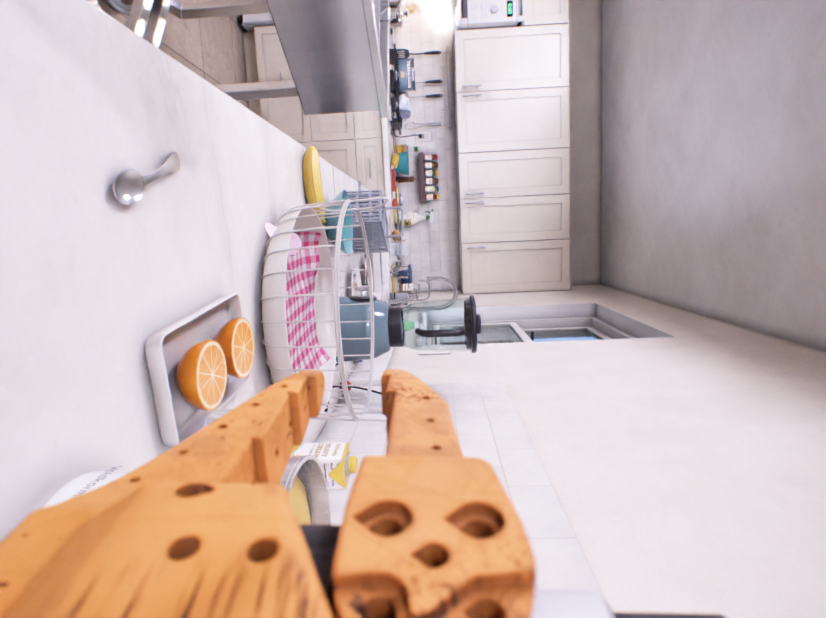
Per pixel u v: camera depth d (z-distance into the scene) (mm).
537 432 1104
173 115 547
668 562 657
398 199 3692
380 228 1572
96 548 53
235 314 664
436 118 3805
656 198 2873
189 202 576
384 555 51
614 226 3568
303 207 893
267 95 1780
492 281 3654
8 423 323
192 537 53
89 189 408
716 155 2244
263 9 1960
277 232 814
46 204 362
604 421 1148
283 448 110
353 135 3272
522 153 3511
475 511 58
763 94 1906
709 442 1011
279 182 917
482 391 1395
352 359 1291
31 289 346
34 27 356
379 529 58
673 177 2658
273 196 879
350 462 800
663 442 1022
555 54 3416
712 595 594
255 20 3157
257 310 780
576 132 3780
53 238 368
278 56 3231
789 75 1762
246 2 1949
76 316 388
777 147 1841
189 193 577
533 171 3531
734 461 925
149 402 481
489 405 1279
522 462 955
